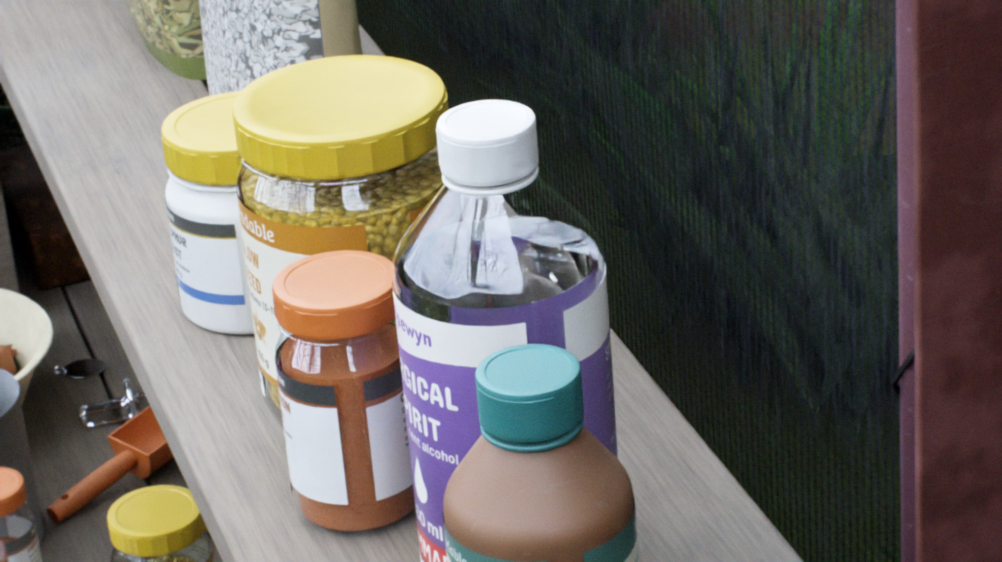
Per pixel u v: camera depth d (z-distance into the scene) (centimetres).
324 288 101.2
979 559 81.5
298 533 104.8
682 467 107.0
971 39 73.8
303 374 101.7
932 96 74.1
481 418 85.9
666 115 144.0
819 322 128.9
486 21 174.2
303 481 103.7
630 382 113.3
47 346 206.1
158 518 179.6
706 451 108.0
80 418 210.5
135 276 125.3
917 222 75.8
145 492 182.7
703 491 105.3
